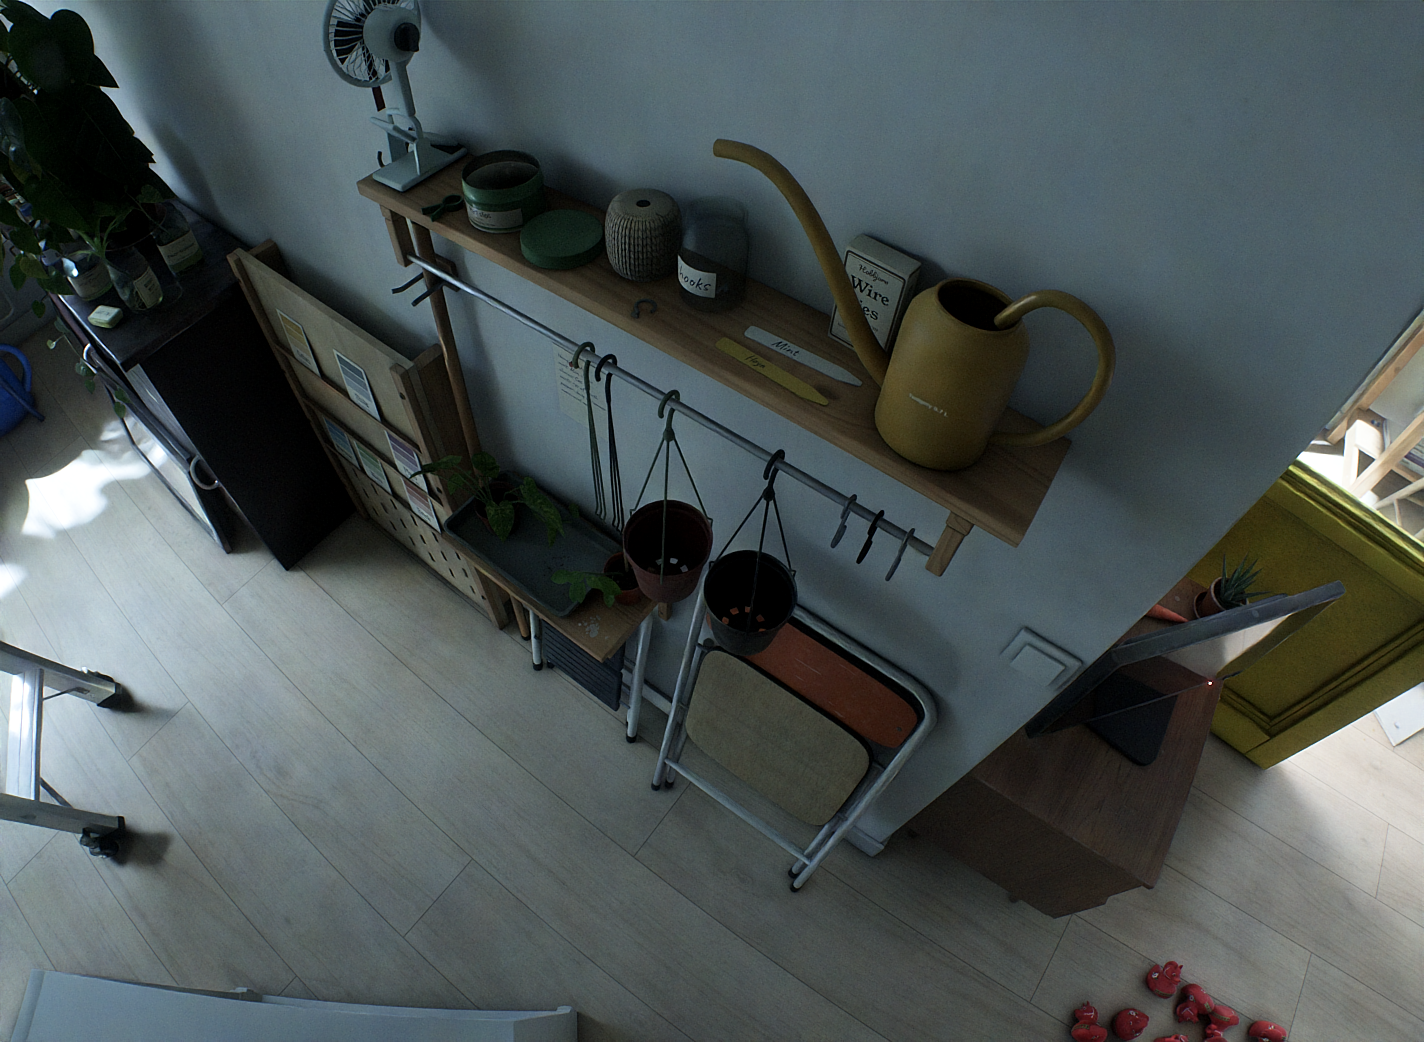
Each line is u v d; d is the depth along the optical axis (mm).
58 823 1457
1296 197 394
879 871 1686
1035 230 532
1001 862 1420
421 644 2002
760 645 965
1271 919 1566
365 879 1633
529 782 1795
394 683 1932
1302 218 399
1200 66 384
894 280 606
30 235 1207
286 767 1779
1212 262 459
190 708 1851
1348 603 1386
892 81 522
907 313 546
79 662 1901
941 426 565
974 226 562
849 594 1027
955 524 615
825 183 621
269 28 969
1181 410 547
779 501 984
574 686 1948
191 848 1634
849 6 500
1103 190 478
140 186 1405
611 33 643
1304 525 1361
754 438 927
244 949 1507
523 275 764
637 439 1104
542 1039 1056
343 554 2160
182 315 1453
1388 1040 1370
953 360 517
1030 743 1274
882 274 611
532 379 1183
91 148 1222
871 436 629
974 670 960
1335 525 1289
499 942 1570
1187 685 1222
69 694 1716
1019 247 550
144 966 1449
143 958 1460
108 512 2216
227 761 1775
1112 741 1260
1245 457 532
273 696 1890
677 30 601
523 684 1946
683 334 696
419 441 1397
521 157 799
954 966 1553
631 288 734
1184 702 1316
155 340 1417
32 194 1208
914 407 568
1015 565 785
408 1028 857
